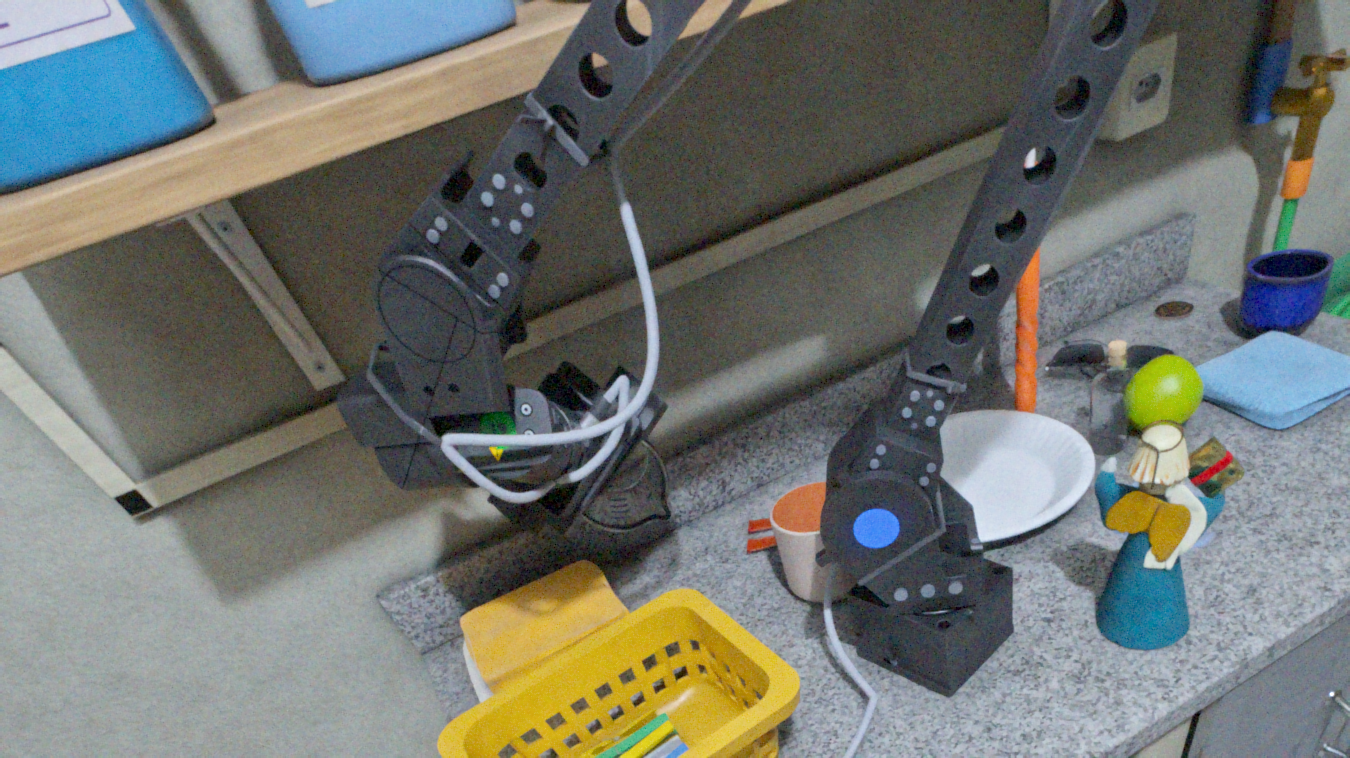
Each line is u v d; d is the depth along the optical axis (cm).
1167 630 58.2
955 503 57.1
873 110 69.1
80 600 61.5
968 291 41.4
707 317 72.8
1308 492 67.3
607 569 80.2
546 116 35.8
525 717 57.9
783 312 76.2
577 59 34.4
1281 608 59.4
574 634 67.7
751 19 60.6
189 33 47.0
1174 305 92.8
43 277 50.0
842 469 47.6
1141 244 90.9
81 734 67.3
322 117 35.0
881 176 72.1
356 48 37.4
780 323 76.7
